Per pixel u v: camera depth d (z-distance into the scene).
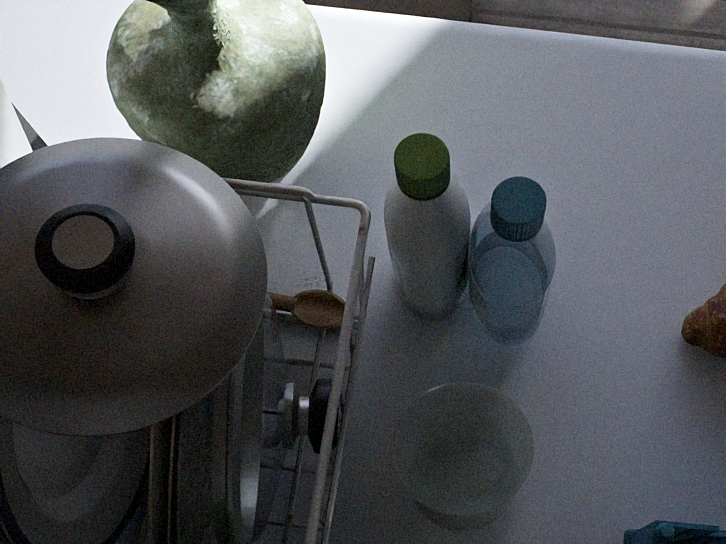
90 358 0.582
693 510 0.790
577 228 0.867
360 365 0.820
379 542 0.773
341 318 0.809
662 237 0.867
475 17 1.954
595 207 0.874
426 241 0.691
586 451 0.803
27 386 0.575
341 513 0.779
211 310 0.607
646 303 0.847
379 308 0.836
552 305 0.843
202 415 0.633
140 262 0.604
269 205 0.863
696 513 0.789
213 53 0.726
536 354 0.828
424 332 0.831
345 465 0.792
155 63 0.734
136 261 0.603
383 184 0.874
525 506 0.787
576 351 0.831
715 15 1.977
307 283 0.841
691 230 0.870
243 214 0.647
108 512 0.724
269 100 0.741
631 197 0.879
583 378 0.823
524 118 0.900
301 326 0.829
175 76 0.730
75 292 0.571
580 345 0.832
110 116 0.885
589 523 0.784
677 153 0.894
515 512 0.785
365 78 0.907
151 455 0.601
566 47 0.926
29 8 0.919
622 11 1.971
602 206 0.875
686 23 1.968
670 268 0.858
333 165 0.878
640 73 0.920
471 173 0.880
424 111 0.899
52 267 0.565
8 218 0.608
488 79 0.912
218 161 0.763
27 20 0.915
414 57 0.916
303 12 0.773
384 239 0.857
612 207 0.875
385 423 0.804
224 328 0.609
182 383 0.594
